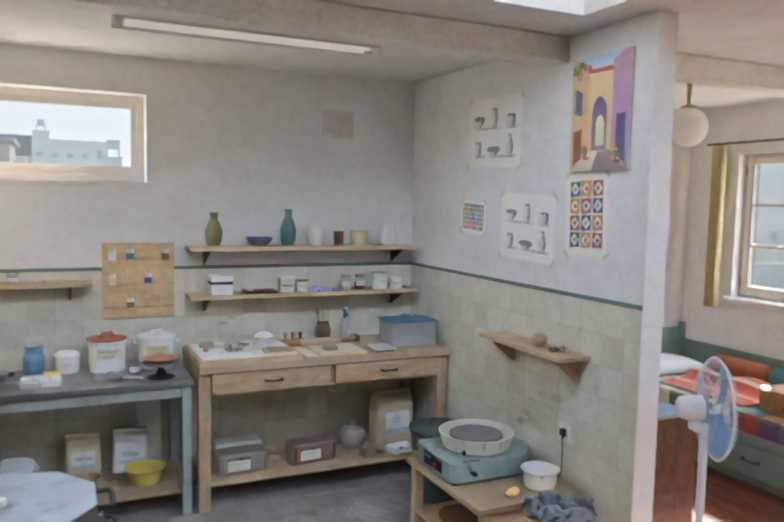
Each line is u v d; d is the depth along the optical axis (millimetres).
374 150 5050
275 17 2958
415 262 5184
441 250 4831
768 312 5660
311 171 4869
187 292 4583
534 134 3872
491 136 4252
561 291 3668
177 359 4152
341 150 4947
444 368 4732
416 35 3233
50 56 4149
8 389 3780
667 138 3148
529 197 3920
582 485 3551
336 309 5024
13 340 4188
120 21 3108
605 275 3388
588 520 3090
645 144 3145
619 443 3311
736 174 5904
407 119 5137
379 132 5054
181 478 4279
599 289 3428
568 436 3629
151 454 4576
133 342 4287
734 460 4829
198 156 4547
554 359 3435
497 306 4212
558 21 3307
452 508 3916
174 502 4275
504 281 4134
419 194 5109
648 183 3133
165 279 4506
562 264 3676
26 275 4187
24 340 4212
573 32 3511
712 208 5994
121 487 4128
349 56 4214
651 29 3102
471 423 3970
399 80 5013
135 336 4471
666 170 3161
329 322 5010
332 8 3057
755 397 5091
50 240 4232
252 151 4689
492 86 4235
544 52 3530
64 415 4339
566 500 3199
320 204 4916
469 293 4496
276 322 4849
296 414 4966
